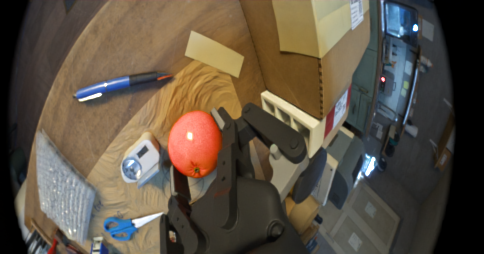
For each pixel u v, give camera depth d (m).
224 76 0.171
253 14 0.136
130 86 0.120
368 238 0.943
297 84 0.132
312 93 0.117
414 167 0.603
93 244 0.132
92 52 0.088
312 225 1.130
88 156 0.115
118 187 0.149
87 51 0.084
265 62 0.168
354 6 0.093
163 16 0.117
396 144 0.873
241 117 0.115
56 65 0.366
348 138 0.287
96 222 0.140
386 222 0.857
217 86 0.172
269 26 0.125
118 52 0.106
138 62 0.121
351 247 1.051
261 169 0.265
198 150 0.125
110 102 0.117
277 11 0.104
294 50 0.112
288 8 0.091
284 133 0.075
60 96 0.073
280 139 0.075
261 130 0.087
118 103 0.123
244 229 0.063
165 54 0.133
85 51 0.082
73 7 0.329
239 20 0.154
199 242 0.067
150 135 0.147
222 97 0.180
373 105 0.934
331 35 0.086
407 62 0.520
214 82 0.168
